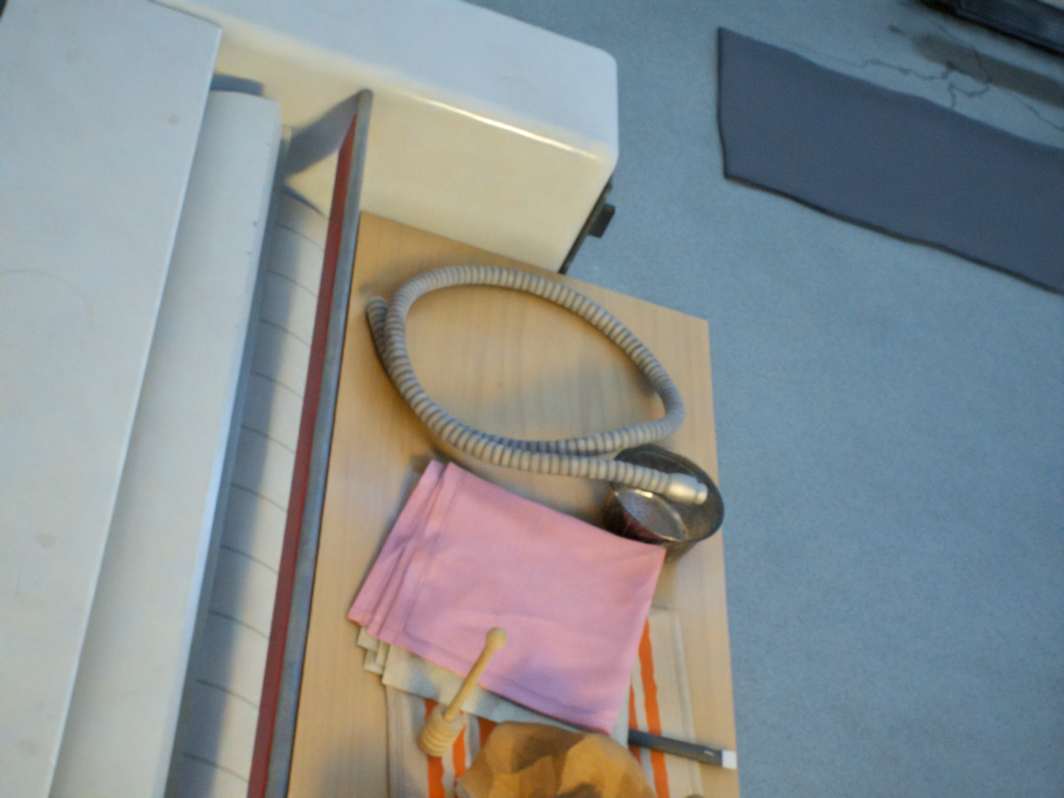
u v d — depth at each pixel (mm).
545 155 1479
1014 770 2751
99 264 1201
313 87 1444
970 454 3197
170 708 1037
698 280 3242
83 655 1044
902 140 3768
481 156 1481
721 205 3411
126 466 1142
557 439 1424
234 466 1256
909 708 2757
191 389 1192
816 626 2798
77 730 1011
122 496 1125
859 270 3433
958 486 3130
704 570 1390
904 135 3782
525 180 1495
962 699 2808
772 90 3716
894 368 3278
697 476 1399
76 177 1245
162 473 1140
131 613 1066
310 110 1457
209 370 1206
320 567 1263
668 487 1358
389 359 1385
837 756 2646
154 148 1291
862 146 3700
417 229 1526
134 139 1290
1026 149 3912
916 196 3652
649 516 1405
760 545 2869
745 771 2569
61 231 1208
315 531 1139
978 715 2798
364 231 1501
